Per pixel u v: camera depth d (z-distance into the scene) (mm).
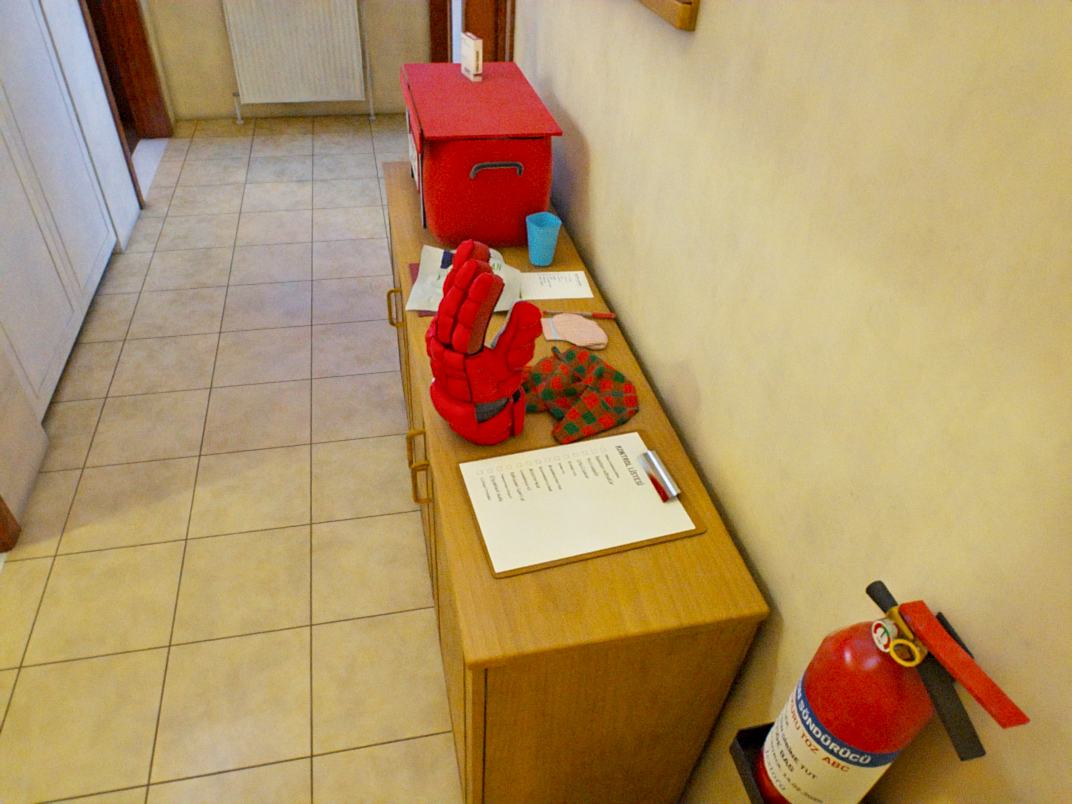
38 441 2169
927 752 721
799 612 934
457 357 1015
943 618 679
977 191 595
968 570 647
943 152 626
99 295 2863
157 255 3114
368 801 1509
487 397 1090
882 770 705
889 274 708
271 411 2402
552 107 1829
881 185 706
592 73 1505
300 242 3257
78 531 1991
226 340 2682
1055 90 517
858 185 739
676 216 1177
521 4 2030
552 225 1591
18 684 1654
